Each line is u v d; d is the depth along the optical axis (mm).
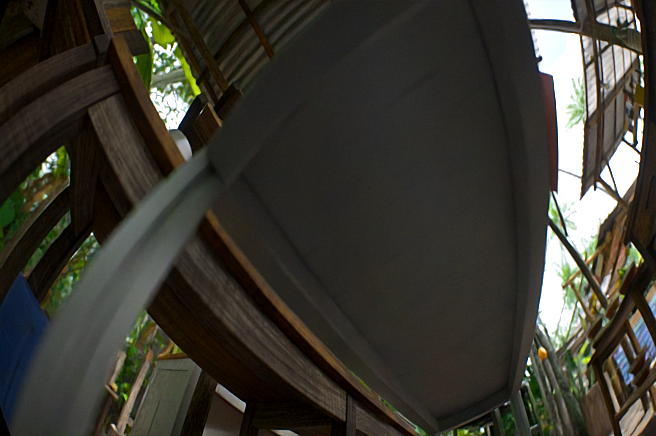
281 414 564
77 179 197
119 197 290
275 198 237
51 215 207
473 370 406
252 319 338
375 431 546
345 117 194
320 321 267
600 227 1699
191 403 556
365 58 169
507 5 100
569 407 1321
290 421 532
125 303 78
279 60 141
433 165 207
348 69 175
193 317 424
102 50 172
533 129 139
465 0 133
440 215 231
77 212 239
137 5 724
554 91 1022
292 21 1342
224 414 1001
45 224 184
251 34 1365
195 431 497
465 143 192
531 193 167
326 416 491
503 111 166
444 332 330
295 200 237
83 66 144
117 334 68
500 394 489
